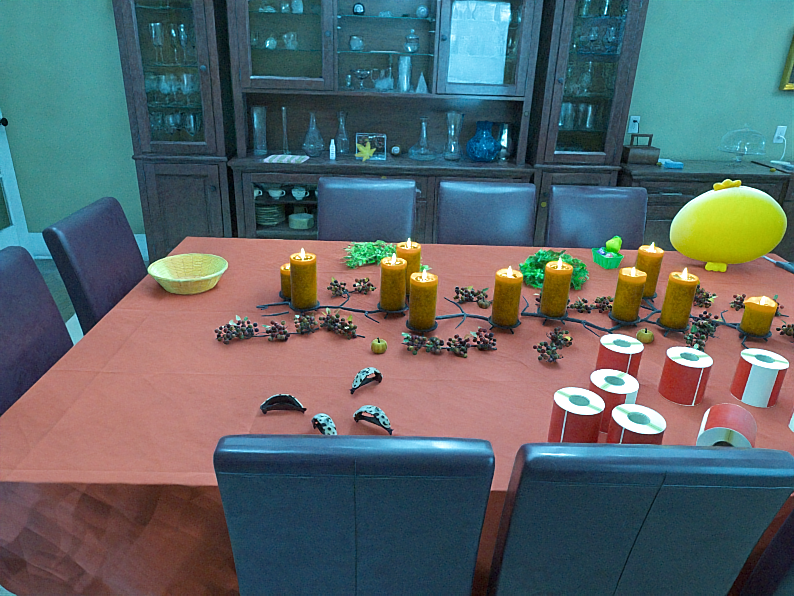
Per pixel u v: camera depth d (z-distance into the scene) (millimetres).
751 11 3935
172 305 1825
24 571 1180
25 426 1250
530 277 2068
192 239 2397
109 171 4094
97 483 1104
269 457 854
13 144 3985
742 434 1152
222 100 3670
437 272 2164
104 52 3796
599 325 1802
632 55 3673
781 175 3893
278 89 3627
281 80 3599
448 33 3552
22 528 1141
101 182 4120
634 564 999
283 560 997
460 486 891
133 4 3397
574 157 3898
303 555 991
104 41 3771
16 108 3897
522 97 3734
